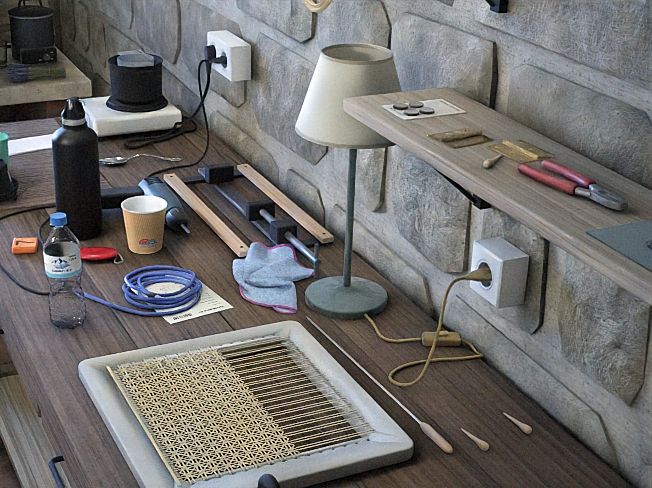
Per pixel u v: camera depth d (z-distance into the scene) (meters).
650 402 1.610
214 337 1.926
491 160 1.556
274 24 2.550
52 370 1.854
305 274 2.190
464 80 1.884
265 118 2.687
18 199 2.503
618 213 1.424
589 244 1.333
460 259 1.992
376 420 1.710
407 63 2.041
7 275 2.166
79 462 1.640
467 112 1.787
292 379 1.853
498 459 1.667
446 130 1.702
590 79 1.623
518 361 1.875
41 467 2.728
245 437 1.654
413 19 2.007
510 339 1.910
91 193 2.293
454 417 1.766
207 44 2.968
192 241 2.338
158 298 2.072
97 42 3.941
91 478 1.592
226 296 2.116
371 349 1.953
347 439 1.701
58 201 2.299
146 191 2.439
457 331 2.031
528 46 1.743
